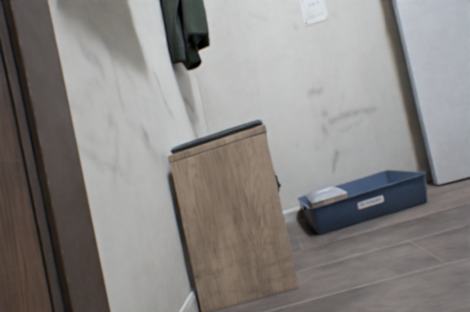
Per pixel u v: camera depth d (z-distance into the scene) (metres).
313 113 1.621
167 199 0.836
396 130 1.577
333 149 1.610
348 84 1.603
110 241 0.520
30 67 0.400
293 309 0.719
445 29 1.362
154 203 0.741
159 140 0.873
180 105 1.199
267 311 0.748
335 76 1.610
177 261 0.810
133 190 0.645
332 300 0.704
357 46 1.599
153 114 0.869
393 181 1.494
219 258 0.841
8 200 0.341
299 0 1.629
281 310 0.732
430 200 1.219
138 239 0.621
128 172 0.640
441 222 0.961
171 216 0.838
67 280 0.385
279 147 1.639
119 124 0.646
